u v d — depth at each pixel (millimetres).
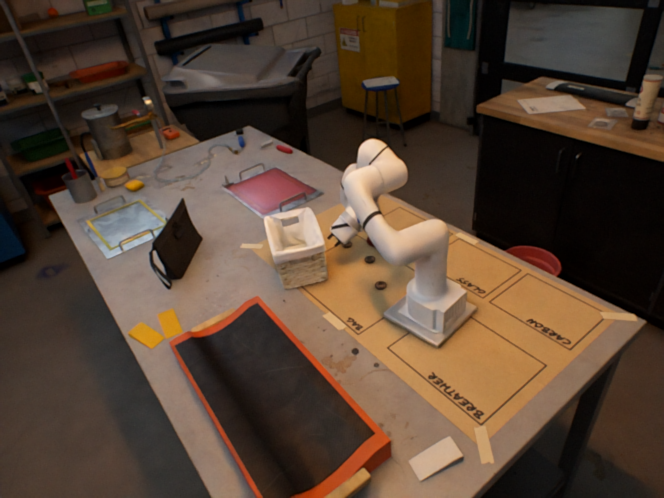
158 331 1330
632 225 2118
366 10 4204
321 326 1277
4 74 3420
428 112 4713
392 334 1224
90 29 3629
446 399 1048
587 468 1777
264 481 875
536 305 1254
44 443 2125
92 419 2204
